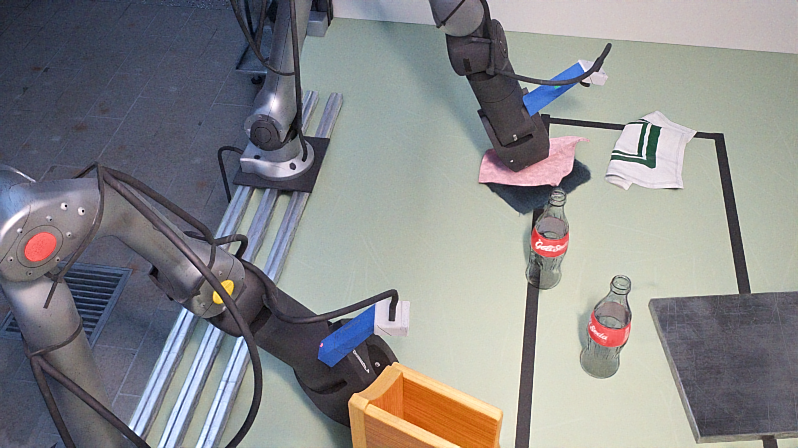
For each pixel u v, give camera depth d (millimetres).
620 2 1530
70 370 661
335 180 1305
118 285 2344
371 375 893
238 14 1086
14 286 600
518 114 1138
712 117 1408
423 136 1382
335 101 1424
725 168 1311
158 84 3060
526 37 1599
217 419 970
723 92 1460
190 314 1086
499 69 1052
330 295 1132
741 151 1341
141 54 3208
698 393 990
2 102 2992
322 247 1199
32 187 558
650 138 1337
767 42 1537
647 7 1528
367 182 1300
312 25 1594
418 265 1170
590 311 1105
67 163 2737
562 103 1443
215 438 953
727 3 1494
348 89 1483
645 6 1527
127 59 3184
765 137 1367
